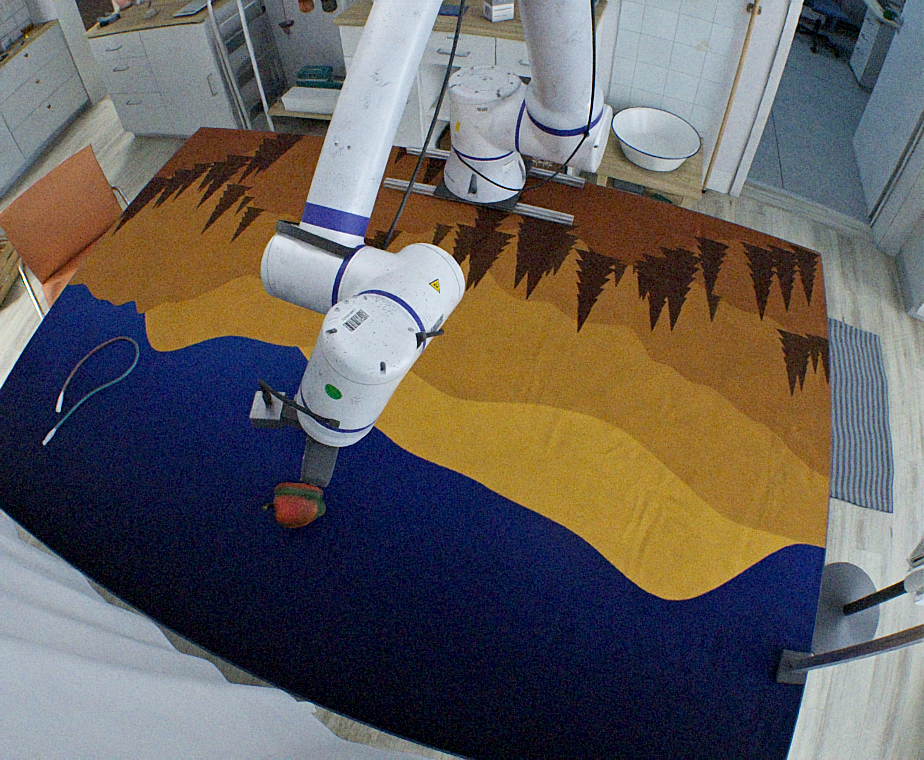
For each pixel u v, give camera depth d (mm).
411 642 859
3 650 251
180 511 973
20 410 1086
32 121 2982
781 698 767
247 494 994
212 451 1039
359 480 1010
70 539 929
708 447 1028
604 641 851
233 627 863
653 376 1112
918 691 1375
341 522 968
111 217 1935
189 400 1098
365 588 907
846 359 2140
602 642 851
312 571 921
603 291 1225
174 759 308
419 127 2378
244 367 1138
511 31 1845
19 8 2596
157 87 2662
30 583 538
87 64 3251
